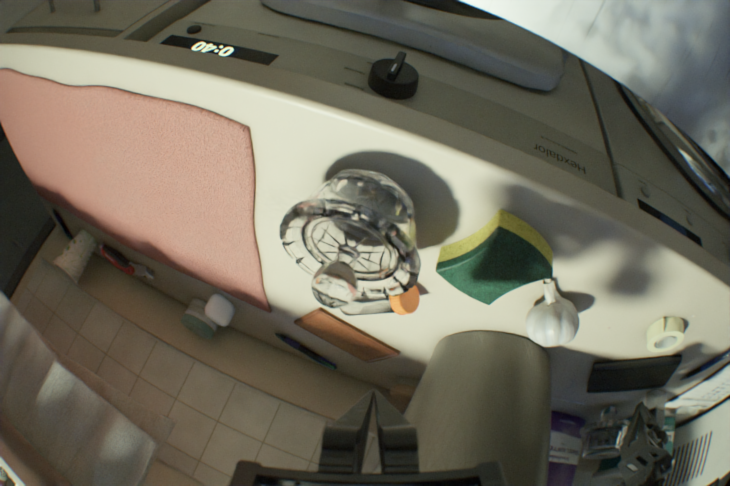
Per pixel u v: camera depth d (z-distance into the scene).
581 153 0.380
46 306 0.736
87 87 0.347
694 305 0.274
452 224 0.327
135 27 0.400
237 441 0.661
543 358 0.417
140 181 0.456
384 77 0.367
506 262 0.296
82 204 0.615
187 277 0.664
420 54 0.457
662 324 0.305
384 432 0.198
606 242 0.273
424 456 0.358
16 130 0.515
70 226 0.779
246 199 0.396
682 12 0.202
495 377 0.392
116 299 0.781
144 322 0.764
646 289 0.291
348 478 0.174
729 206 0.386
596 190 0.273
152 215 0.517
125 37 0.386
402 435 0.195
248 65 0.306
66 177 0.555
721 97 0.231
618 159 0.409
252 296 0.594
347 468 0.181
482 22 0.470
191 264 0.596
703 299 0.262
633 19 0.245
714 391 0.373
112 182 0.490
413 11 0.451
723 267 0.249
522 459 0.321
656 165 0.426
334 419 0.708
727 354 0.287
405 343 0.545
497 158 0.274
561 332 0.313
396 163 0.298
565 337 0.312
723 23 0.167
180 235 0.529
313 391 0.737
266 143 0.331
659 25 0.232
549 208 0.274
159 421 0.439
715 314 0.265
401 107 0.293
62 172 0.549
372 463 0.667
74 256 0.696
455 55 0.442
